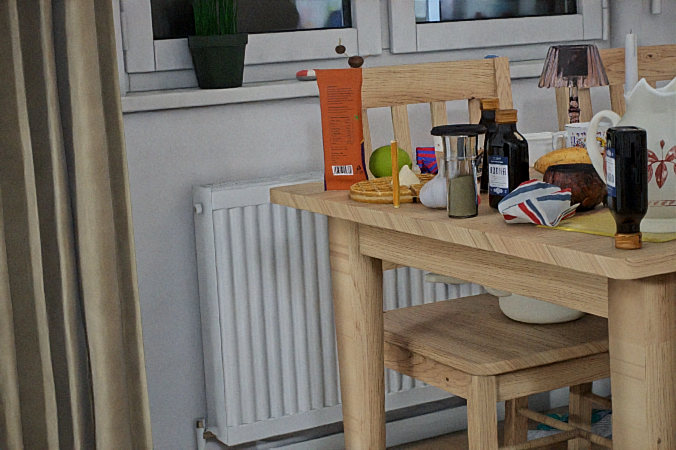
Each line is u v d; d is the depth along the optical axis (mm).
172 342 2933
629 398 1668
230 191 2815
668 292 1641
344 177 2196
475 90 2694
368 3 3190
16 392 2501
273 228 2880
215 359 2879
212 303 2856
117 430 2621
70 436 2628
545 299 1825
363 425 2301
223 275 2831
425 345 2337
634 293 1635
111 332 2596
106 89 2622
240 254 2844
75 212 2587
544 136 2371
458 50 3355
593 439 2582
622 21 3539
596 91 3428
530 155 2374
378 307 2285
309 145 3044
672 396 1665
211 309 2865
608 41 3583
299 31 3116
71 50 2504
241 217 2835
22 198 2531
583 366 2318
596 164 1750
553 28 3463
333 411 2997
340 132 2176
